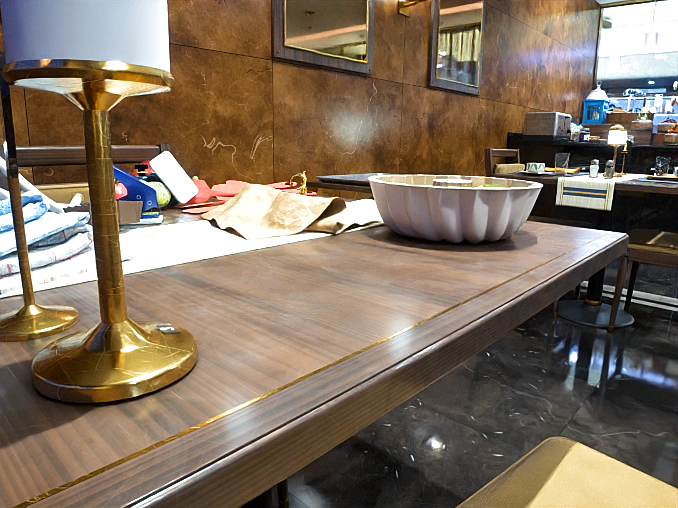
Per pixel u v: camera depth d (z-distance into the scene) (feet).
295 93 6.508
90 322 1.147
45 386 0.790
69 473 0.617
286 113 6.452
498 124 11.238
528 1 11.406
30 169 4.312
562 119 11.090
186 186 3.148
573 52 14.294
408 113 8.505
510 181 2.516
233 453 0.681
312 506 3.806
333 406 0.824
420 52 8.467
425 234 2.131
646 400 5.452
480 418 5.098
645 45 14.018
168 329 0.992
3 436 0.689
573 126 15.351
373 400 0.912
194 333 1.096
